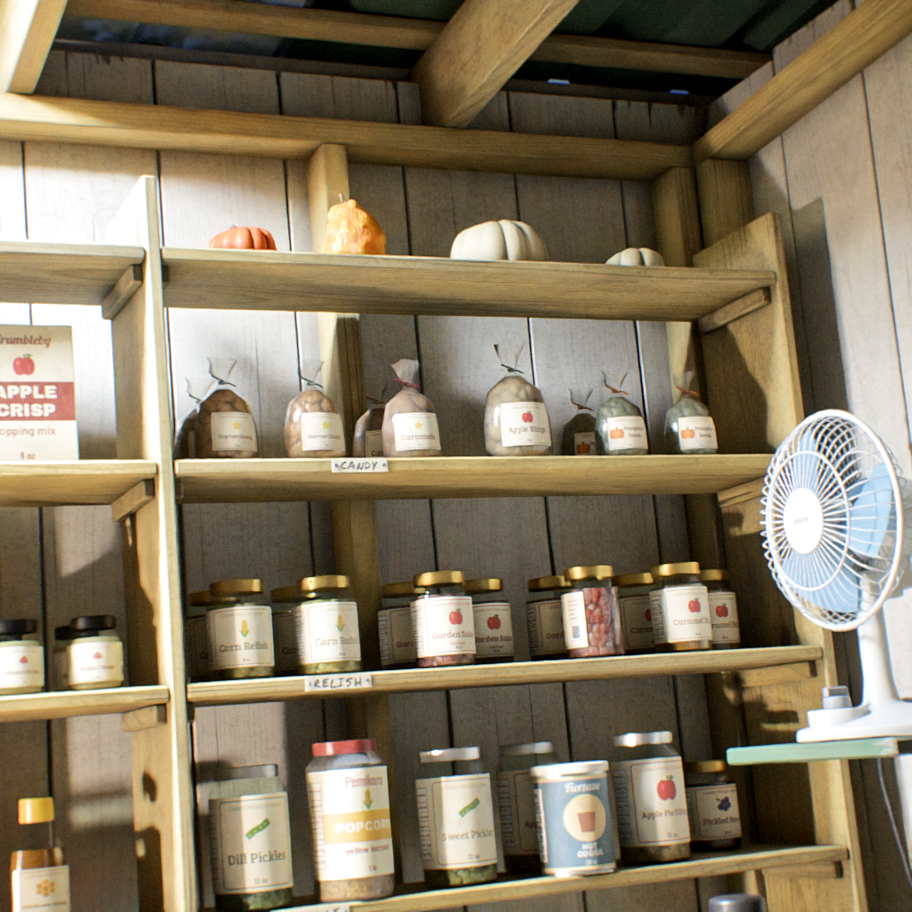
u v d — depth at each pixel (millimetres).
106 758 2296
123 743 2308
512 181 2719
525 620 2578
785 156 2672
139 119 2408
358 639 2177
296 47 2699
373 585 2409
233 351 2478
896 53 2429
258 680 2082
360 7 2561
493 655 2344
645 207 2809
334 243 2331
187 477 2113
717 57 2810
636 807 2283
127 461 2071
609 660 2273
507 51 2394
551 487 2446
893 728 1996
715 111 2853
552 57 2738
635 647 2445
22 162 2412
